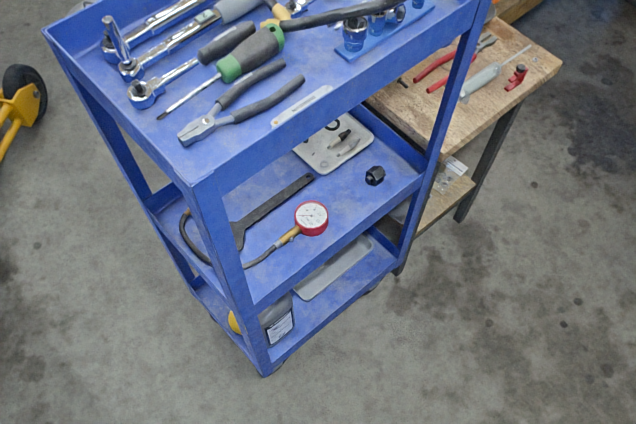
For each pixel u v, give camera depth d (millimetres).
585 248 1480
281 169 960
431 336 1368
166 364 1329
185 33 589
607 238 1495
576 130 1656
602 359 1347
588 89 1729
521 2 1458
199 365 1329
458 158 1603
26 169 1571
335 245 860
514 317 1392
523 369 1334
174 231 905
